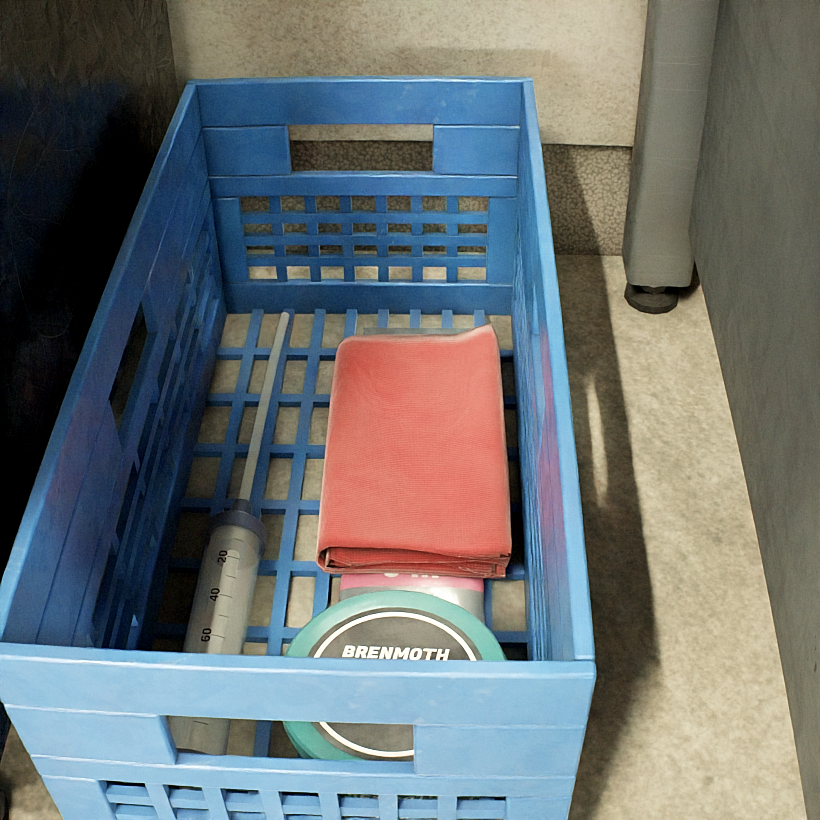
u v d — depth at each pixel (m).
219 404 0.813
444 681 0.414
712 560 0.704
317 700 0.425
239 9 0.811
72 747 0.460
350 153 0.906
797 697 0.518
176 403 0.738
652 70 0.745
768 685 0.634
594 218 0.934
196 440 0.784
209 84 0.756
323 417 0.805
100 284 0.658
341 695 0.422
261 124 0.777
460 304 0.878
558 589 0.485
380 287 0.869
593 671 0.411
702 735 0.612
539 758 0.450
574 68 0.832
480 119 0.770
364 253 0.948
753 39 0.619
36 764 0.473
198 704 0.431
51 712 0.442
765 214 0.603
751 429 0.631
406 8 0.806
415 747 0.447
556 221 0.939
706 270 0.760
